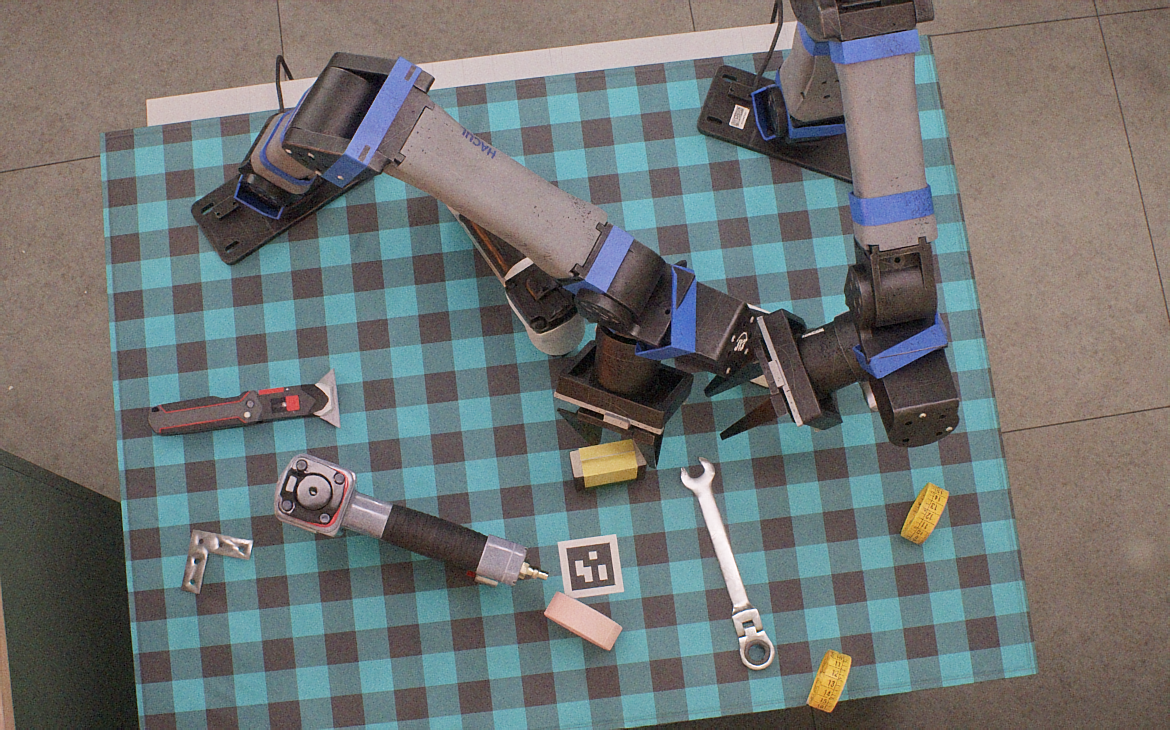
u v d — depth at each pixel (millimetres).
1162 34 2475
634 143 1703
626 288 1341
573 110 1712
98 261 2438
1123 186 2428
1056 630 2300
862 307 1344
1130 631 2297
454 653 1604
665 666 1597
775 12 1772
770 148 1688
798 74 1484
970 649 1593
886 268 1336
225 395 1659
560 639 1604
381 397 1656
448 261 1682
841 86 1309
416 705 1594
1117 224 2416
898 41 1265
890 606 1604
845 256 1675
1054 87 2461
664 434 1642
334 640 1608
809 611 1604
